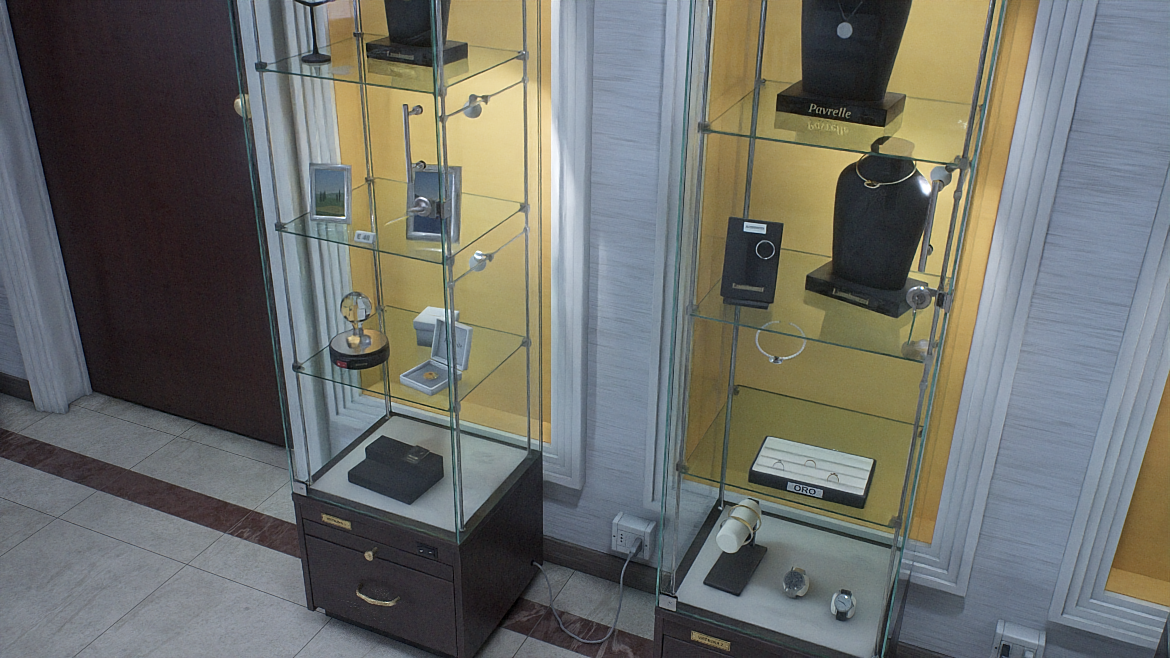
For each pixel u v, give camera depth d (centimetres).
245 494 297.1
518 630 250.8
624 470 252.0
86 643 245.2
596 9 208.3
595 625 252.6
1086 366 196.8
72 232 317.5
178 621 252.0
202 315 308.6
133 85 283.2
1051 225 189.3
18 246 308.8
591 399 247.5
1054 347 197.8
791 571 203.8
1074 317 194.1
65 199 312.8
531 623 253.0
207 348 313.5
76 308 331.2
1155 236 179.6
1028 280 191.4
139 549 275.3
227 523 285.4
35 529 282.1
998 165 196.3
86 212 311.3
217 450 316.4
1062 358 198.1
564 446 253.8
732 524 204.2
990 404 204.6
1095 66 176.2
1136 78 174.4
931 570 224.9
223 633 248.7
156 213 299.3
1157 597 211.1
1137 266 186.1
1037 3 182.9
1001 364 200.5
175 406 330.5
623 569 245.5
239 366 310.8
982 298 198.1
